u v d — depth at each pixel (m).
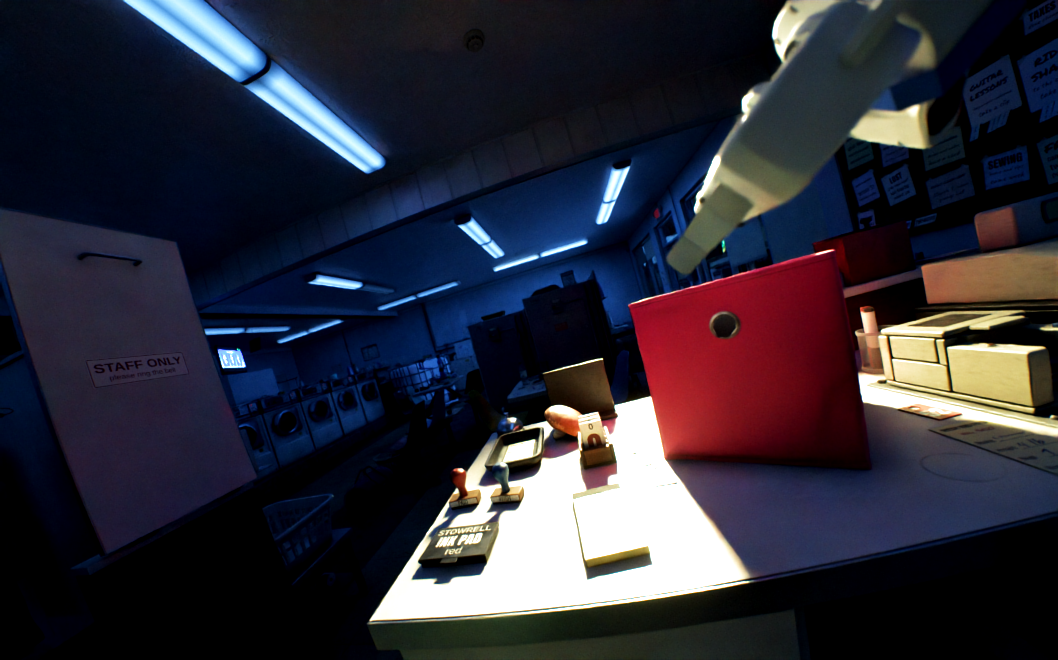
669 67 2.466
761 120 0.111
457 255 6.116
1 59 1.125
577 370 0.870
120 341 0.875
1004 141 1.234
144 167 1.961
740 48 2.392
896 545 0.251
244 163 2.256
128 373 0.871
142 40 1.272
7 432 1.292
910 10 0.114
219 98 1.688
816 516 0.314
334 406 5.535
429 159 2.959
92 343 0.810
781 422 0.407
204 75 1.530
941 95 0.136
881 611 0.468
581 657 0.315
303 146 2.292
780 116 0.108
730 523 0.347
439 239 4.972
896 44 0.092
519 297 9.716
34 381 0.687
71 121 1.491
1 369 1.255
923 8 0.113
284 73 1.647
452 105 2.338
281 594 1.086
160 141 1.817
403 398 5.094
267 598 1.037
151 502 0.828
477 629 0.319
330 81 1.825
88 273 0.842
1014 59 1.116
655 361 0.507
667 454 0.533
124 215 2.327
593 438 0.598
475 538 0.440
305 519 1.456
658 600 0.284
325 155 2.469
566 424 0.728
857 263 0.721
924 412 0.417
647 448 0.600
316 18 1.445
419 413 3.011
